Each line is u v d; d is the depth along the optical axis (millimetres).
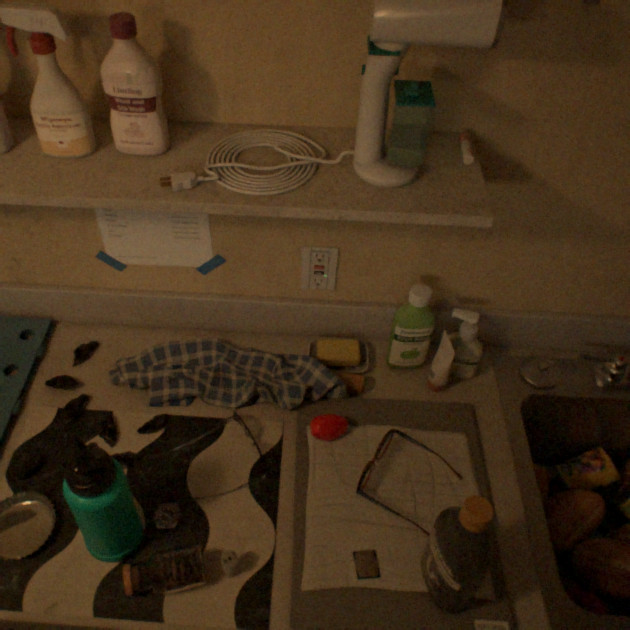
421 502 1119
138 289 1368
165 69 1009
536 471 1363
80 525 975
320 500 1121
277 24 946
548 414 1338
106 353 1370
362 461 1175
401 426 1229
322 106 1034
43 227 1262
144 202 918
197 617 997
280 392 1269
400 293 1320
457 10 756
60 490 1146
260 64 991
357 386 1269
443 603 970
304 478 1152
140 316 1400
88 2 943
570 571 1288
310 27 945
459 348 1271
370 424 1232
